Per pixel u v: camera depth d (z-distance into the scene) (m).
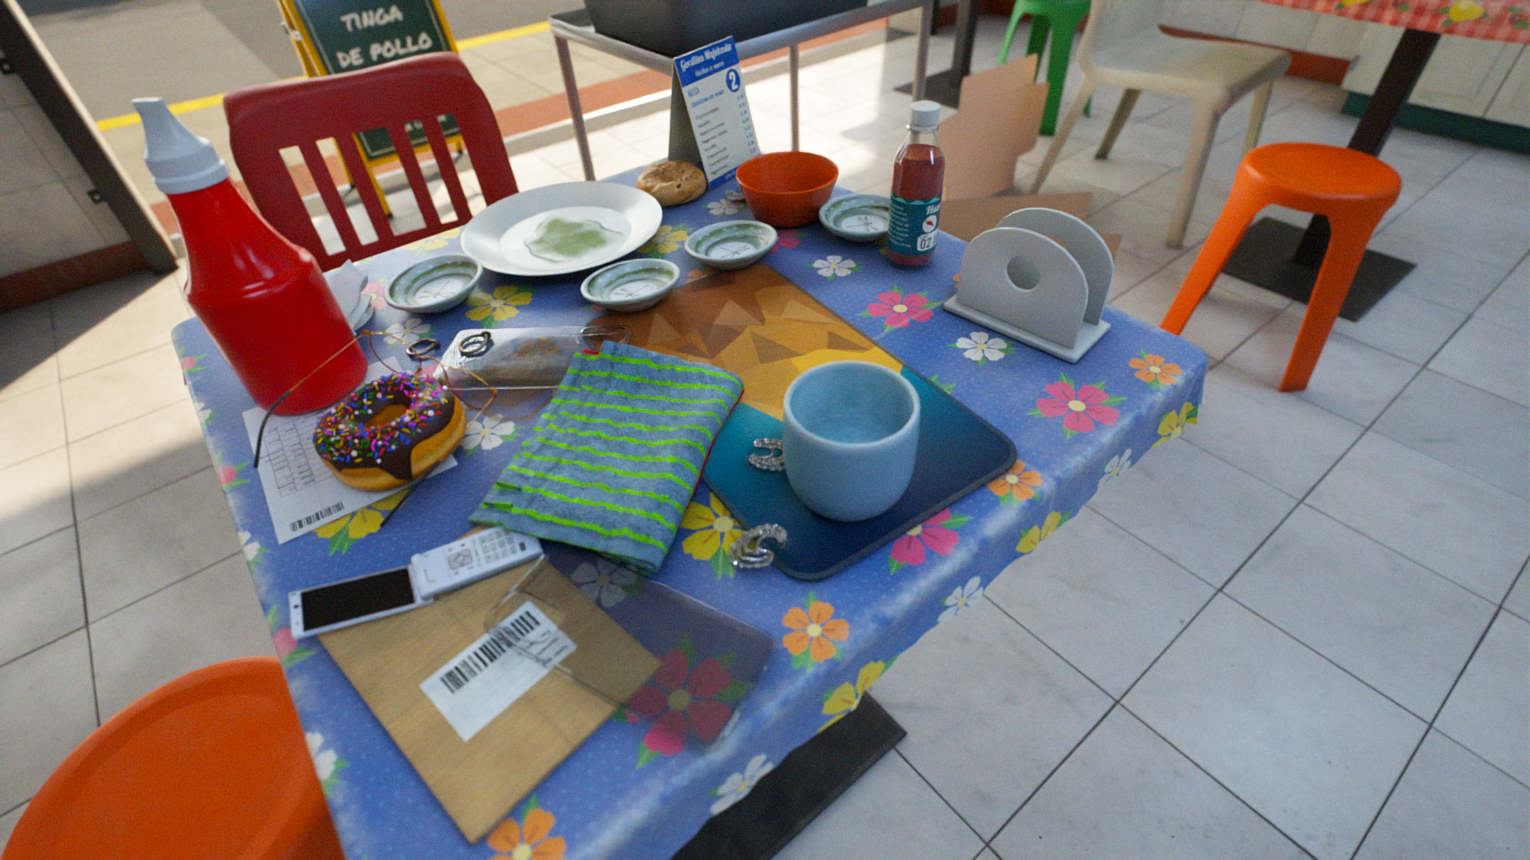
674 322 0.683
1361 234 1.497
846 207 0.822
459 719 0.403
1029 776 1.091
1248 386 1.725
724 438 0.562
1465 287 1.989
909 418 0.480
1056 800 1.064
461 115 1.226
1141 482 1.515
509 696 0.412
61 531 1.542
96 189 2.210
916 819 1.054
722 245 0.778
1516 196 2.358
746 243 0.776
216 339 0.558
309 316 0.571
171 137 0.489
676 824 0.394
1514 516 1.409
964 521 0.496
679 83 0.850
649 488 0.489
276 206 1.146
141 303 2.227
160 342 2.063
